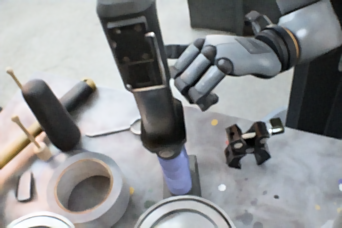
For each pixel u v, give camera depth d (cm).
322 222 45.8
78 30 226.7
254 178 51.2
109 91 66.0
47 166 57.5
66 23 233.6
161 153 35.5
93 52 210.9
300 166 51.3
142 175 54.1
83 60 207.7
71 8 243.9
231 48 41.4
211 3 194.0
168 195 46.7
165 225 36.3
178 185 43.6
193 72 41.3
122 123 60.8
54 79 70.2
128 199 51.1
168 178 42.7
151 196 51.7
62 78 70.0
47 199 48.3
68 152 58.6
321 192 48.4
